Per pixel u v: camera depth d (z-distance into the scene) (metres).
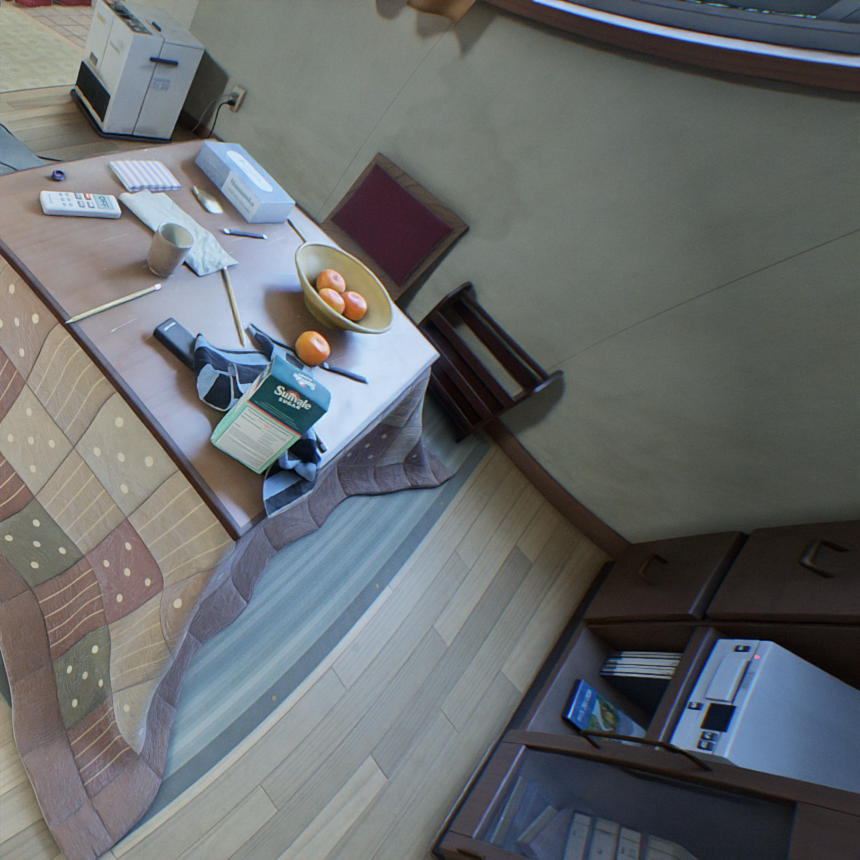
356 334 0.972
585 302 1.168
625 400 1.185
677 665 0.924
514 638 1.143
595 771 0.863
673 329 1.091
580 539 1.349
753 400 1.067
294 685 1.009
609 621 1.086
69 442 0.933
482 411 1.310
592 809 0.901
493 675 1.083
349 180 1.557
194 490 0.762
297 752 0.944
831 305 0.981
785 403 1.048
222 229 1.043
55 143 1.763
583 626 1.120
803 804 0.683
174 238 0.909
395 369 0.950
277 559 1.139
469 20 1.139
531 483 1.425
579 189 1.106
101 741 0.896
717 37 0.970
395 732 0.985
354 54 1.344
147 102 1.729
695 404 1.114
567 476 1.340
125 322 0.862
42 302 0.875
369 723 0.989
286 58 1.512
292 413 0.650
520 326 1.297
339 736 0.968
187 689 0.980
